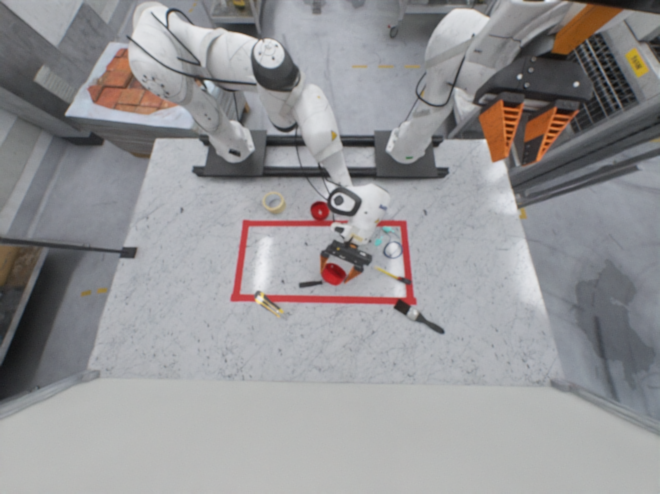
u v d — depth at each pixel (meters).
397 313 0.619
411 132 0.597
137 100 1.325
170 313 0.625
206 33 0.367
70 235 1.583
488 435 0.390
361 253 0.408
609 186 1.658
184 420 0.418
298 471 0.315
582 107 0.846
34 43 1.380
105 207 1.648
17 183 1.516
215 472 0.312
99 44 2.042
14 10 1.485
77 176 1.734
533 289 0.635
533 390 0.542
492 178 0.748
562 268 1.474
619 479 0.309
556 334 1.351
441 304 0.625
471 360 0.581
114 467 0.318
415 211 0.714
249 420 0.421
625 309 1.391
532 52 0.203
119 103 1.321
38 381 1.302
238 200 0.733
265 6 2.365
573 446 0.367
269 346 0.596
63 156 1.777
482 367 0.576
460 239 0.683
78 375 0.550
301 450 0.352
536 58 0.198
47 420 0.414
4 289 1.226
